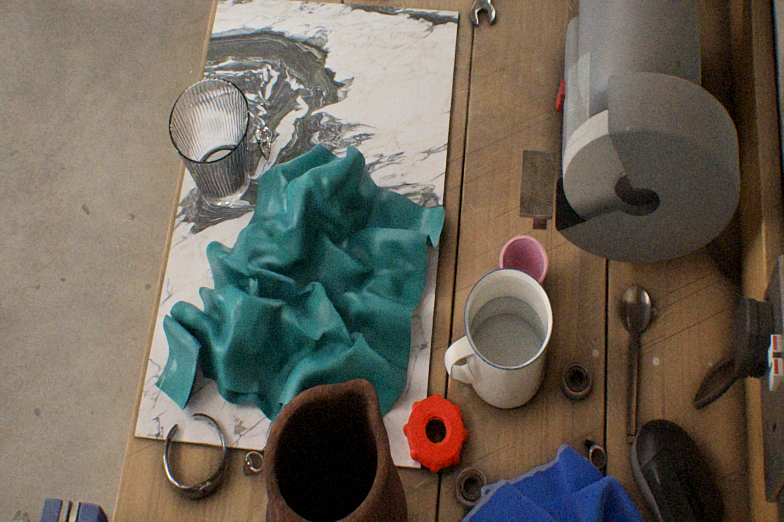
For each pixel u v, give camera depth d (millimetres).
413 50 1301
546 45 1298
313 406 946
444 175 1229
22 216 2327
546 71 1283
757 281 1079
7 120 2430
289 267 1142
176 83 2445
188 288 1189
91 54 2491
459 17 1322
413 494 1087
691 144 987
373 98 1276
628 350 1137
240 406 1131
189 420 1127
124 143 2388
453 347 1069
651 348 1136
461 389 1129
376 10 1328
